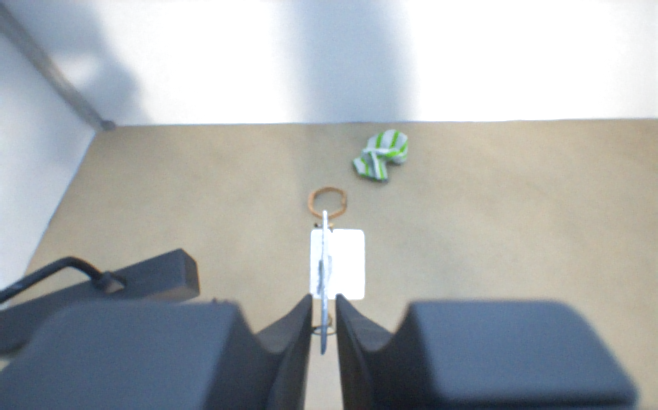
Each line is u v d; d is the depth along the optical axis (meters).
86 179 0.592
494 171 0.599
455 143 0.636
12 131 0.484
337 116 0.652
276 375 0.060
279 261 0.507
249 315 0.463
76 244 0.523
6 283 0.472
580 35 0.510
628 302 0.472
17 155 0.491
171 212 0.554
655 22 0.493
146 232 0.534
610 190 0.576
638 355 0.435
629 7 0.473
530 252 0.514
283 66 0.550
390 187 0.581
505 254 0.512
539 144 0.634
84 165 0.609
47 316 0.198
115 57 0.530
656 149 0.626
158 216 0.550
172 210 0.556
